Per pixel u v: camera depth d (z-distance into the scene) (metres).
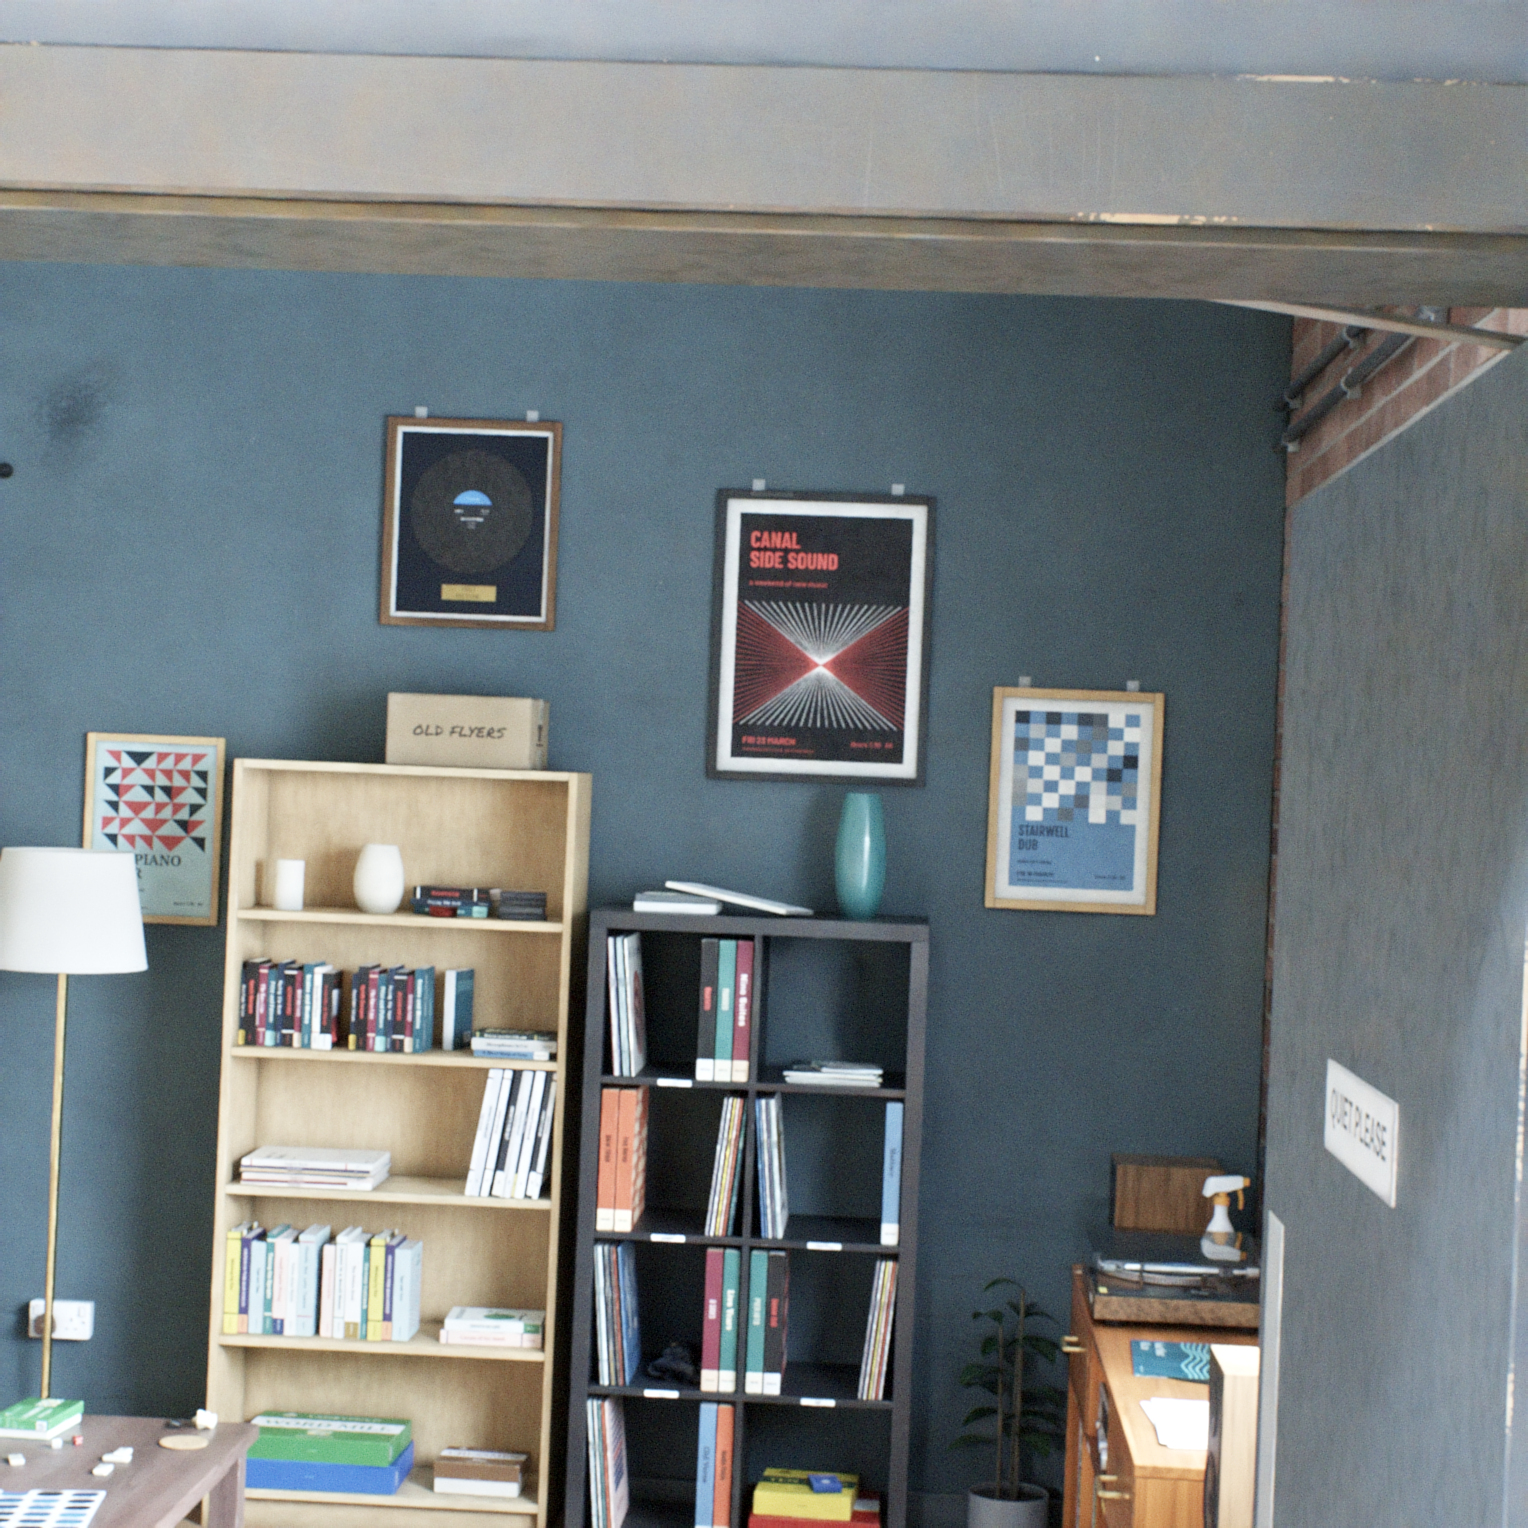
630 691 6.755
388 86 1.275
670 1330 6.747
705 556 6.745
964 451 6.710
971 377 6.709
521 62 1.272
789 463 6.734
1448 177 1.247
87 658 6.832
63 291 6.837
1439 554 1.761
